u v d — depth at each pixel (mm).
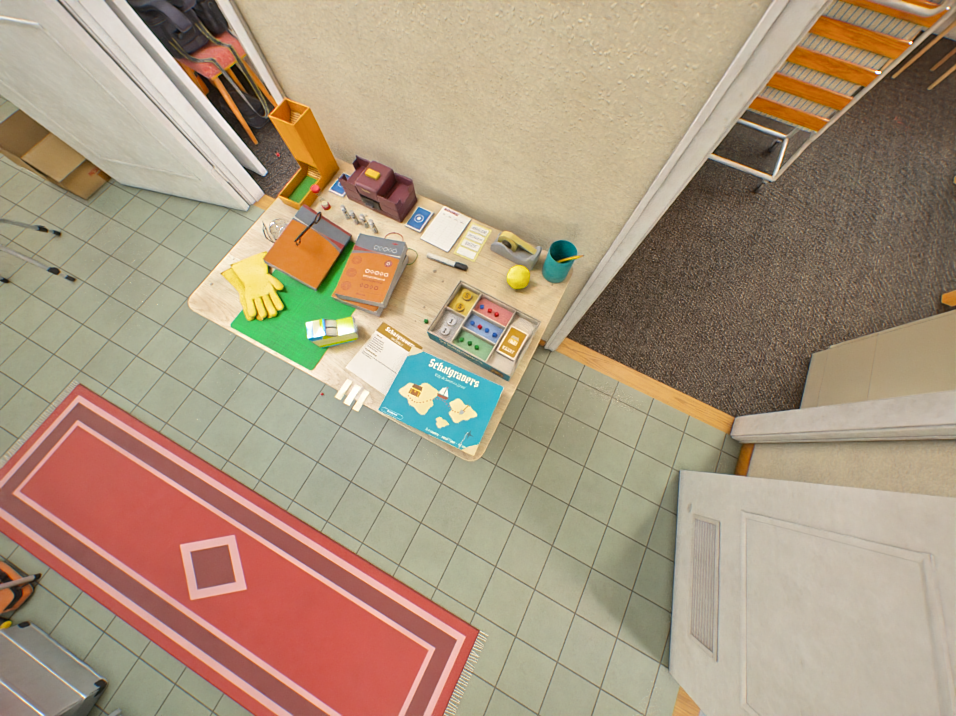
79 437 1475
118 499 1402
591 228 816
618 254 835
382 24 617
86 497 1403
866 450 1030
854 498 785
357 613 1294
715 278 1773
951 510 625
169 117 1375
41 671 1150
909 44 1290
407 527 1391
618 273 1773
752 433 1403
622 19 453
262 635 1268
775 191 1956
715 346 1656
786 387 1599
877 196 1956
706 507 1256
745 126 2009
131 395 1539
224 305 877
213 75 1654
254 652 1252
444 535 1384
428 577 1338
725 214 1901
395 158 935
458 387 760
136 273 1730
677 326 1686
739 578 1043
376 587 1321
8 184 1887
